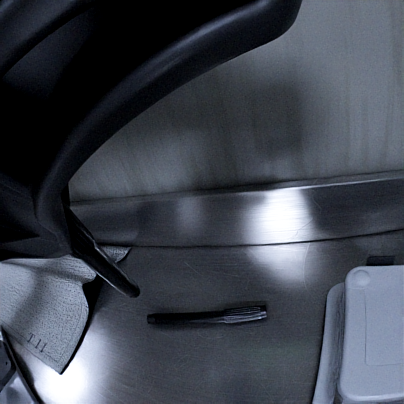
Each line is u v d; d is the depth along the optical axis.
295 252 0.266
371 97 0.184
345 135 0.211
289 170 0.243
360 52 0.164
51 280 0.248
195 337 0.195
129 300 0.245
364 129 0.203
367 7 0.139
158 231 0.304
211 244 0.302
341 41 0.162
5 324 0.194
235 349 0.178
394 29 0.143
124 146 0.255
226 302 0.226
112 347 0.189
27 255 0.062
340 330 0.143
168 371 0.164
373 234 0.255
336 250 0.252
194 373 0.161
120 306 0.238
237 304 0.221
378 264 0.159
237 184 0.263
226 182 0.264
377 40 0.154
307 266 0.244
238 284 0.244
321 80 0.186
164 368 0.167
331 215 0.247
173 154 0.252
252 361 0.164
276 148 0.231
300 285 0.225
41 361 0.158
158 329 0.207
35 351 0.167
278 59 0.182
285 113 0.209
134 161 0.265
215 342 0.187
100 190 0.303
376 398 0.072
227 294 0.235
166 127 0.235
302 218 0.255
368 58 0.165
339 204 0.237
